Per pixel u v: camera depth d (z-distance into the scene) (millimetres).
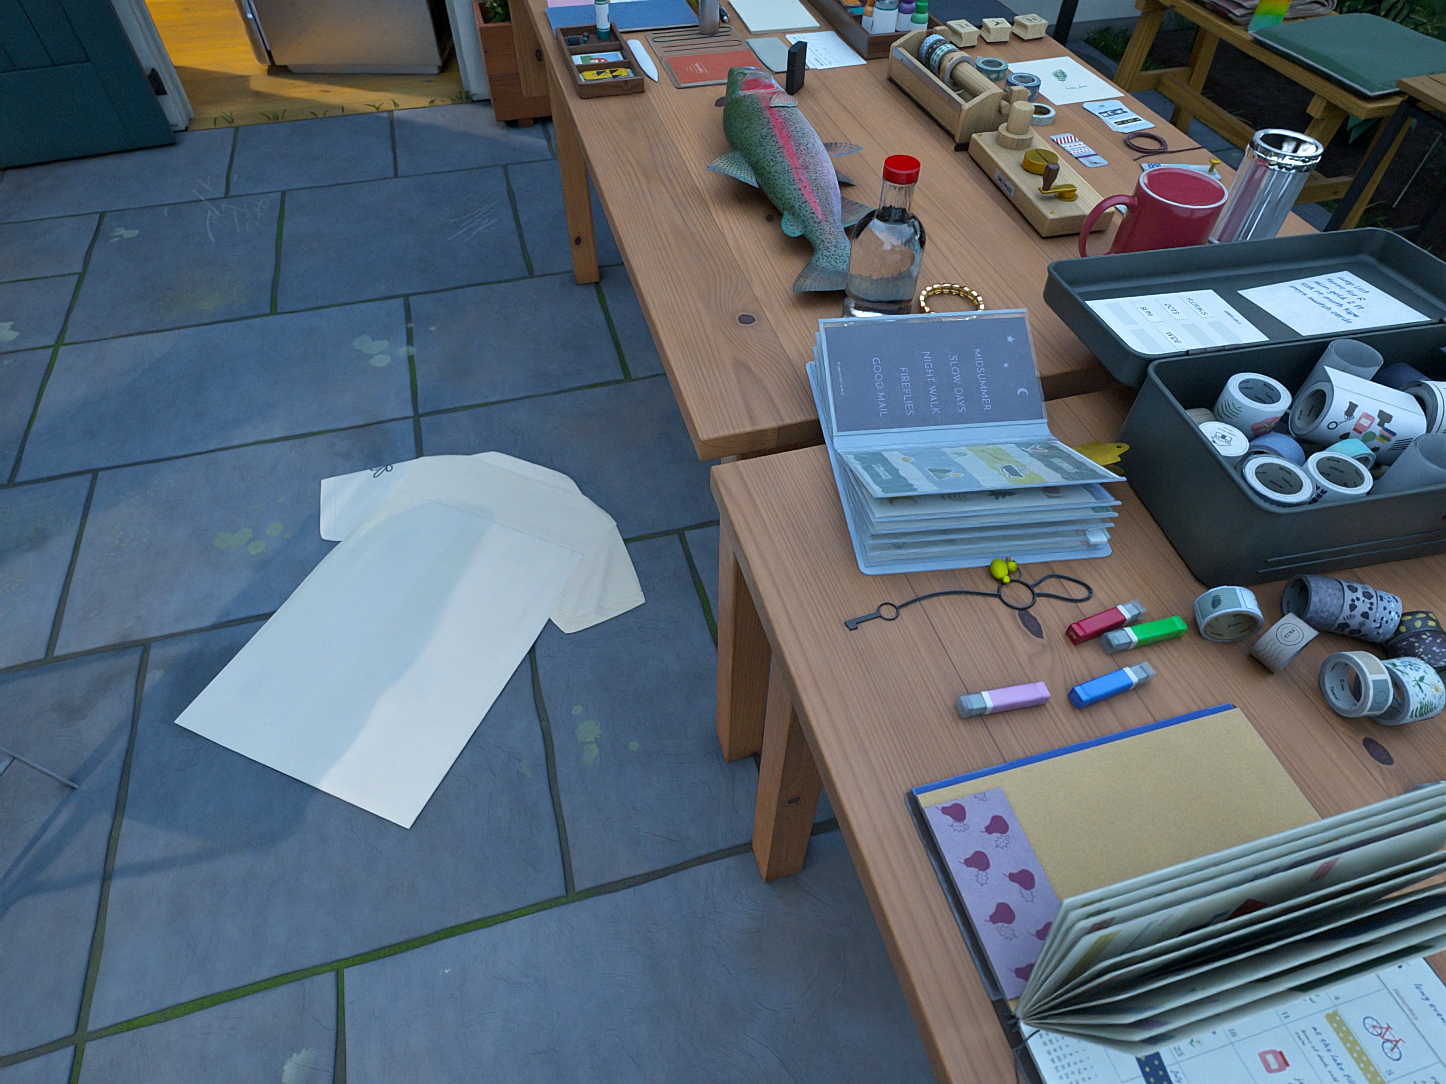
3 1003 1084
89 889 1176
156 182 2434
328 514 1621
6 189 2395
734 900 1181
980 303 822
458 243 2252
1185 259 775
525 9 1757
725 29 1284
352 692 1372
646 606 1501
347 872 1196
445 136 2647
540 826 1244
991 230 926
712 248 894
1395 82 1841
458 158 2558
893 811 502
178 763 1298
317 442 1757
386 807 1253
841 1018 1089
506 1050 1060
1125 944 377
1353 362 660
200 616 1473
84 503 1639
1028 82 1152
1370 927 379
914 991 442
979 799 499
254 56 2880
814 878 1202
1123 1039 332
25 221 2296
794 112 969
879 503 610
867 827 495
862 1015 1092
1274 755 529
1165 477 631
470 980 1111
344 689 1376
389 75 2934
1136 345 706
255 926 1149
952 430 699
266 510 1633
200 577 1528
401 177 2485
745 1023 1083
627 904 1175
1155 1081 408
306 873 1195
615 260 2213
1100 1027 363
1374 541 597
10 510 1622
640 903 1176
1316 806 508
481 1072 1044
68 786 1271
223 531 1598
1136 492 669
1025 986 410
